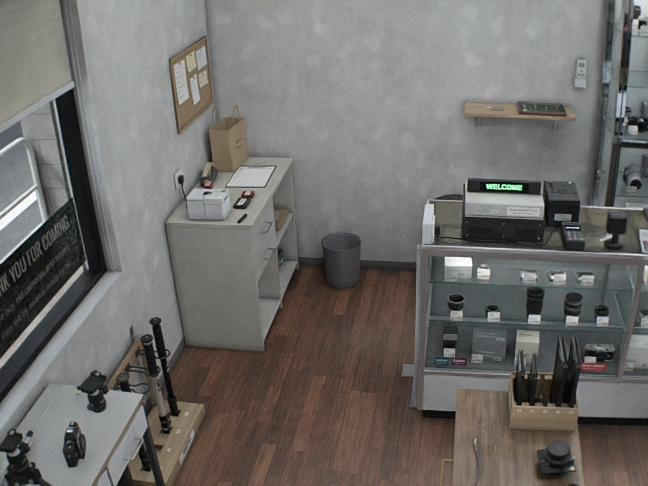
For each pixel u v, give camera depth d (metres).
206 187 3.709
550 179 4.111
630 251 2.775
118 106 2.996
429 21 3.795
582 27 3.660
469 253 2.865
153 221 3.444
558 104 3.863
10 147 4.598
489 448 2.032
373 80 4.009
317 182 4.370
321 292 4.368
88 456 2.162
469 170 4.172
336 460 3.119
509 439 2.059
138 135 3.217
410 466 3.064
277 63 4.050
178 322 3.822
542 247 2.834
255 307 3.727
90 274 3.053
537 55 3.780
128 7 3.000
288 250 4.562
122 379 2.760
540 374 2.186
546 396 2.196
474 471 1.955
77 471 2.102
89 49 2.699
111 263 3.117
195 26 3.819
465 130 4.060
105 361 2.986
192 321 3.842
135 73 3.134
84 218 2.980
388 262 4.552
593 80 3.788
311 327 4.045
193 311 3.808
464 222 2.875
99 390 2.347
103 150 2.890
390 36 3.872
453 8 3.738
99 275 3.066
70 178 2.896
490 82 3.901
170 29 3.484
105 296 2.974
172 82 3.547
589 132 3.934
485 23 3.747
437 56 3.882
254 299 3.704
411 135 4.129
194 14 3.789
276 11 3.903
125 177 3.113
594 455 3.035
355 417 3.367
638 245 2.816
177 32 3.576
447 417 3.323
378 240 4.490
